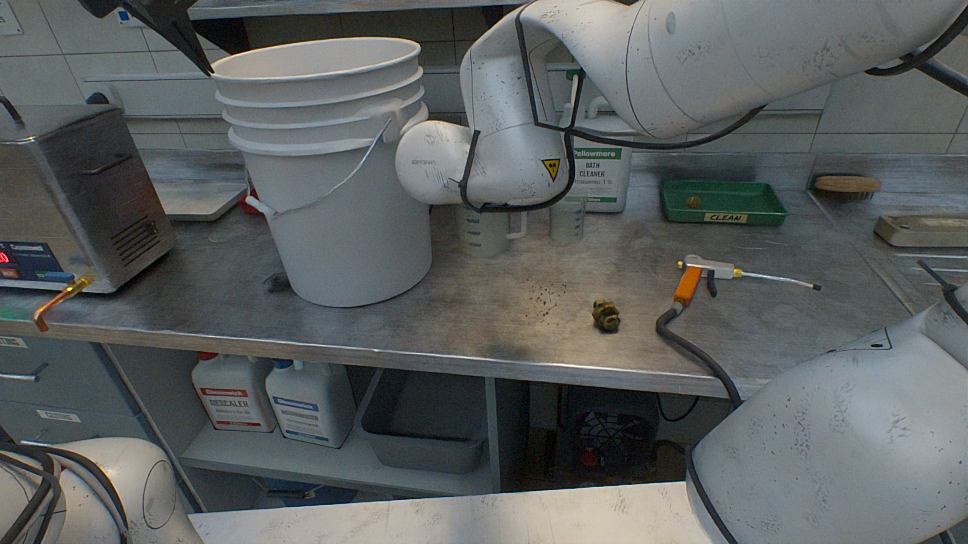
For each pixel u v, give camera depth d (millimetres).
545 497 653
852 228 953
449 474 1032
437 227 1054
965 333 251
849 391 246
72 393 994
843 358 265
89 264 856
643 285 838
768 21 225
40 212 809
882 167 1043
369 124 675
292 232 764
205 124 1294
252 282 918
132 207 922
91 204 843
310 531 634
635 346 716
